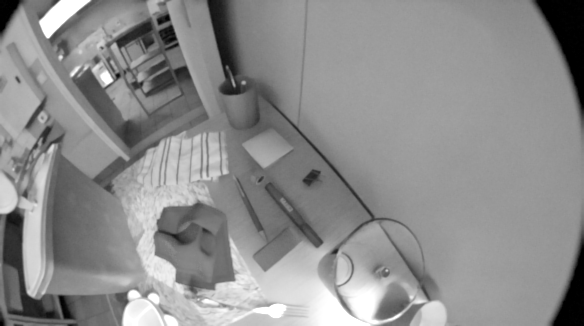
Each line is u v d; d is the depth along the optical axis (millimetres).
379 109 184
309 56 235
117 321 169
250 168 329
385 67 143
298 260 250
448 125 111
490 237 87
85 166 953
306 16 182
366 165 260
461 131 100
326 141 330
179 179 312
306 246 259
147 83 1877
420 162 163
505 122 52
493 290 72
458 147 109
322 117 300
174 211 283
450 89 92
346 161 304
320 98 275
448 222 147
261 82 441
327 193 301
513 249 53
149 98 1759
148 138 1395
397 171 205
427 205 175
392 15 95
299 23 202
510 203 61
